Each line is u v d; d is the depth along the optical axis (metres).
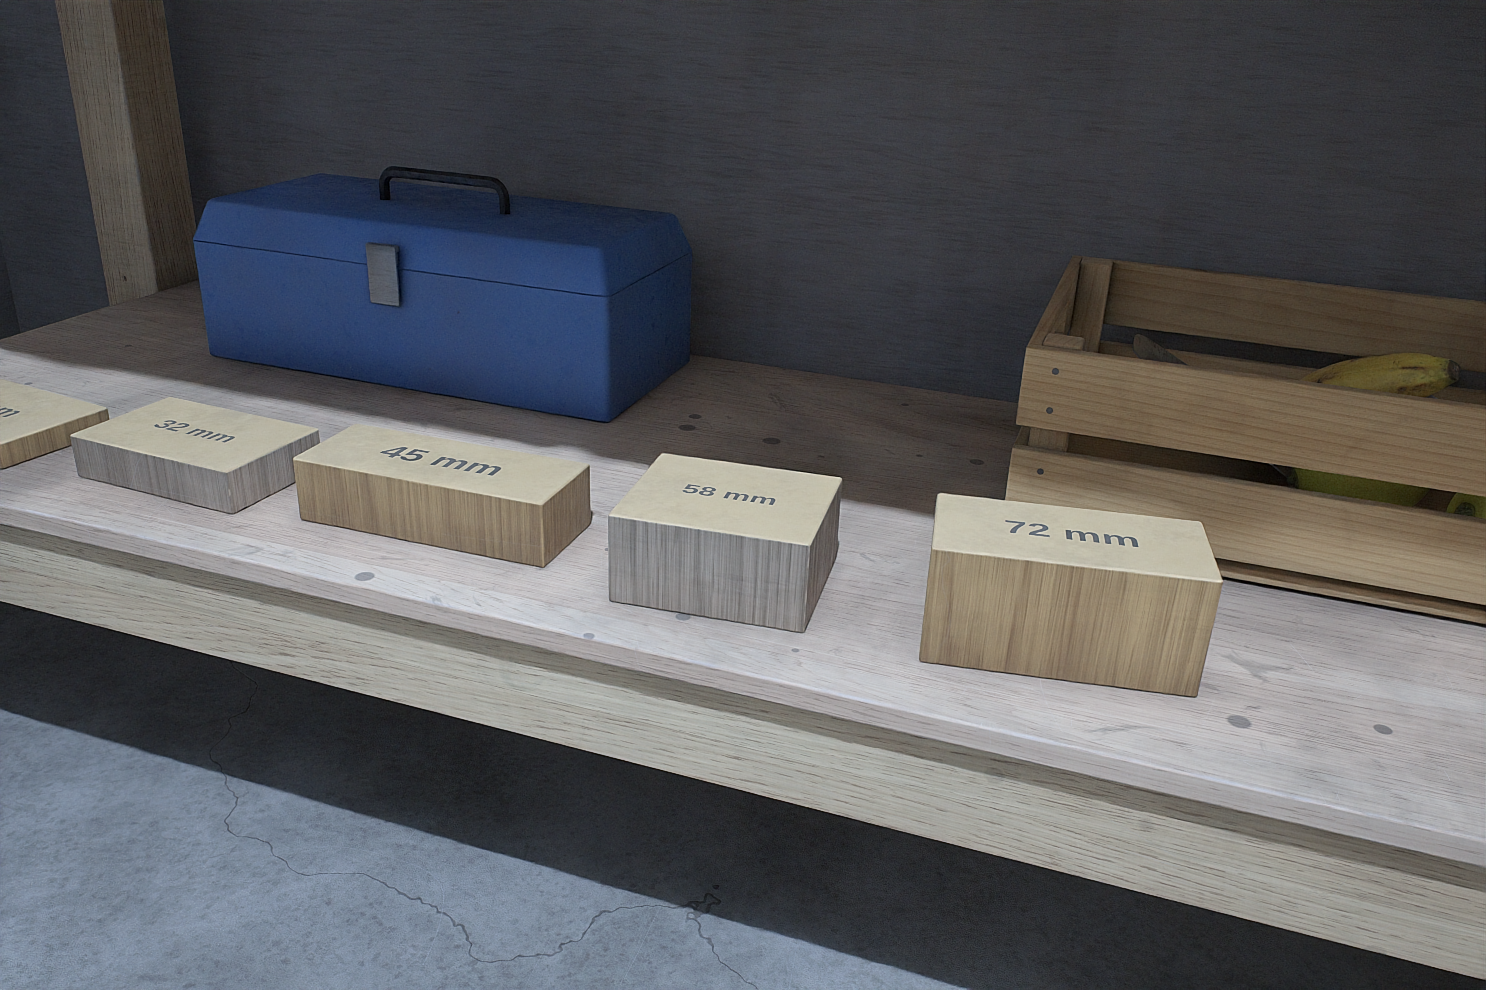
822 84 1.105
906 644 0.701
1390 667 0.699
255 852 0.878
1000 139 1.072
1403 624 0.746
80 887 0.840
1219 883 0.627
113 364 1.080
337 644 0.774
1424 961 0.606
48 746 0.980
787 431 0.998
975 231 1.109
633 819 0.928
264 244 1.044
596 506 0.853
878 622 0.722
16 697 1.039
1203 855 0.624
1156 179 1.042
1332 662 0.701
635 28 1.142
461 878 0.863
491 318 0.995
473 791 0.950
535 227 1.011
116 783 0.942
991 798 0.654
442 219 1.024
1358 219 1.002
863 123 1.106
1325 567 0.756
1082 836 0.644
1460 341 0.929
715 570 0.704
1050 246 1.092
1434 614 0.751
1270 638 0.724
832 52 1.091
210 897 0.836
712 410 1.036
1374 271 1.013
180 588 0.802
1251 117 1.000
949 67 1.063
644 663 0.687
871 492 0.894
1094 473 0.783
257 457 0.828
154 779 0.948
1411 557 0.737
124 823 0.901
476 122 1.233
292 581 0.755
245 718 1.025
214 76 1.315
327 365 1.069
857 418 1.032
